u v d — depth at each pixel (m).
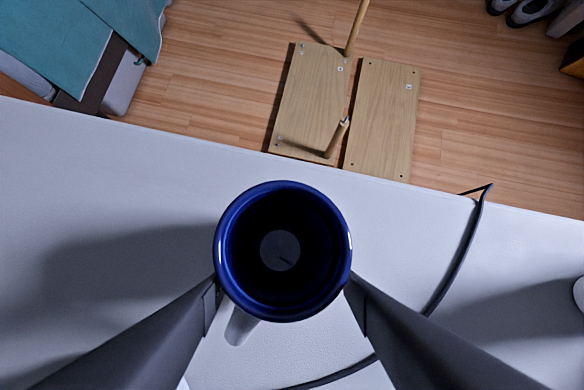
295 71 1.123
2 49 0.622
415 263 0.243
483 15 1.272
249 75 1.169
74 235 0.247
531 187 1.039
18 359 0.220
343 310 0.231
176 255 0.243
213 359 0.220
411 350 0.078
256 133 1.091
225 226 0.145
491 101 1.144
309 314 0.132
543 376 0.220
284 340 0.224
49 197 0.257
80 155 0.269
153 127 1.095
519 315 0.232
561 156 1.076
